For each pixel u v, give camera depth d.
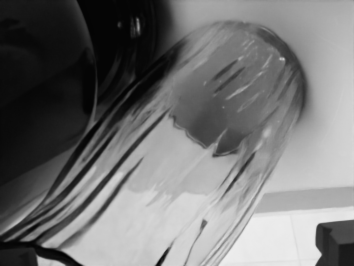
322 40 0.279
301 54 0.286
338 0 0.265
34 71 0.179
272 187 0.337
